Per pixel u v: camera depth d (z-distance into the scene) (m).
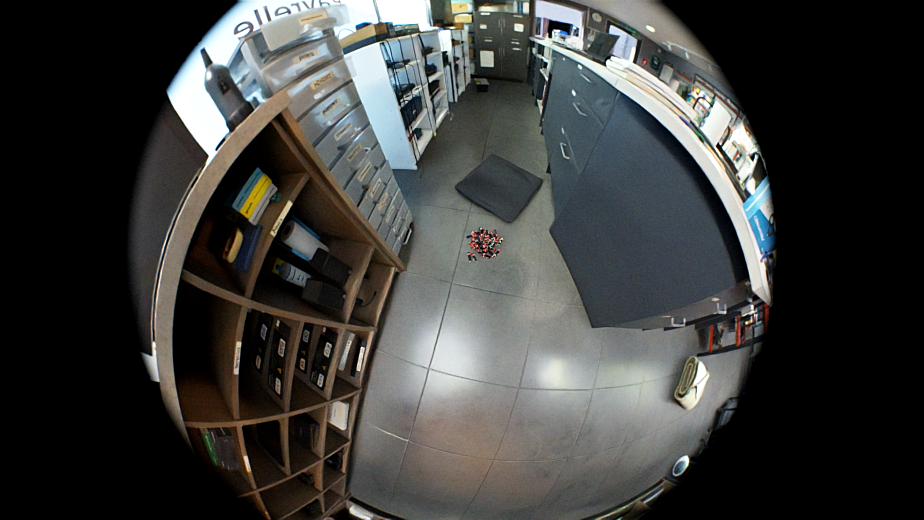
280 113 0.193
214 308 0.211
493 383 0.731
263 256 0.264
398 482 0.470
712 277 0.129
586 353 0.716
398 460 0.554
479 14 1.194
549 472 0.423
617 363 0.645
